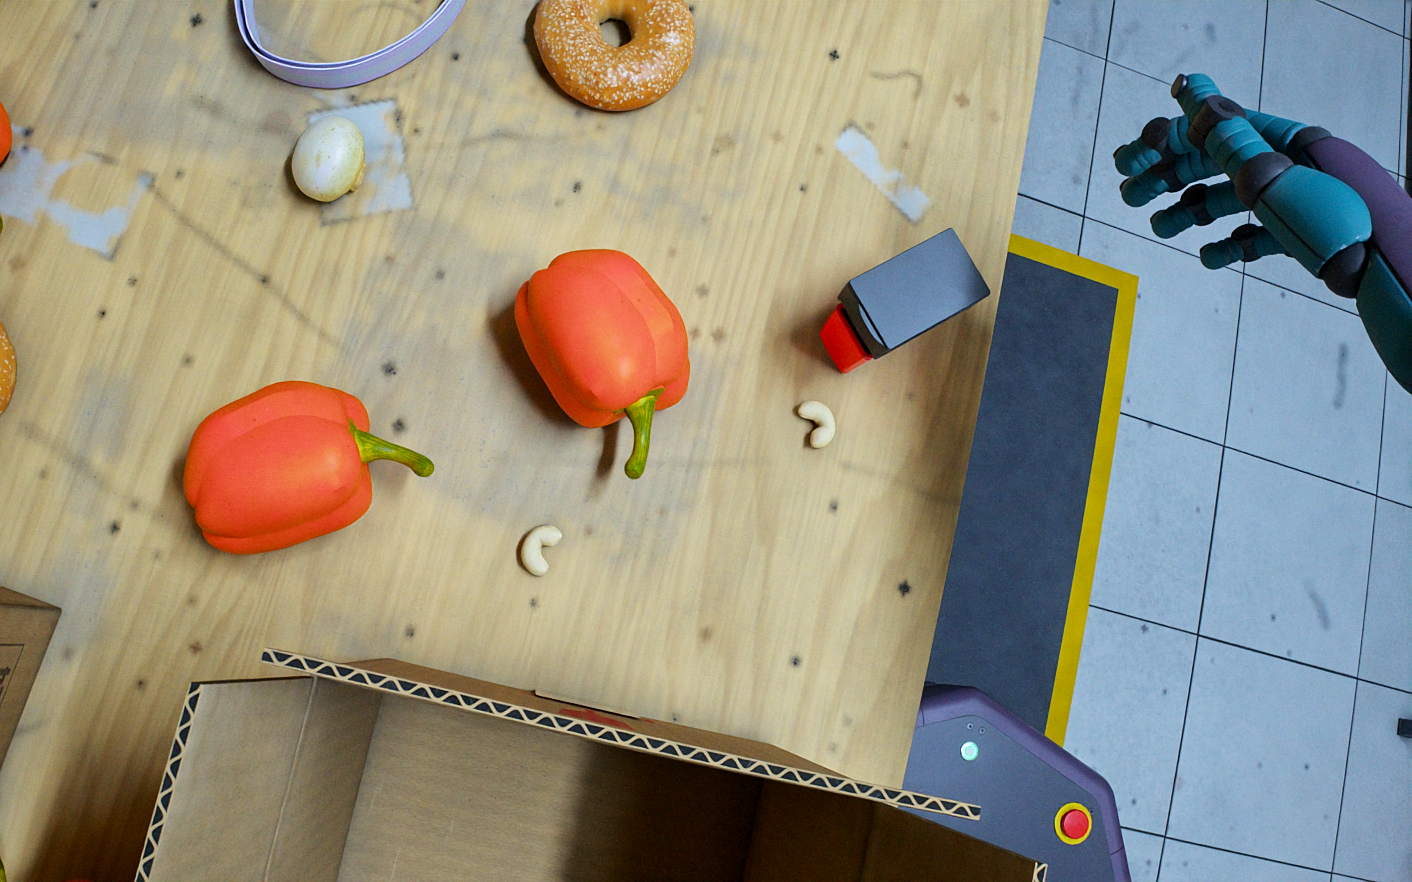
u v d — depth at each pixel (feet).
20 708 1.493
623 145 1.839
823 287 1.844
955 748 3.775
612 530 1.705
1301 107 5.646
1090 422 5.027
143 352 1.644
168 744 1.536
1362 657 5.038
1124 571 4.924
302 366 1.680
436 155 1.784
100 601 1.561
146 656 1.556
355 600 1.622
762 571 1.729
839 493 1.775
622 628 1.677
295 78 1.741
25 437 1.589
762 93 1.901
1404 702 5.026
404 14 1.827
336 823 1.409
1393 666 5.056
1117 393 5.094
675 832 1.612
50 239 1.655
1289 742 4.887
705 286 1.811
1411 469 5.297
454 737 1.591
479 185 1.785
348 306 1.710
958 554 4.794
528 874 1.567
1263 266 5.388
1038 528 4.879
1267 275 5.381
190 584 1.587
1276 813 4.807
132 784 1.517
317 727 1.129
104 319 1.644
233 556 1.606
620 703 1.654
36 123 1.688
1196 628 4.926
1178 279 5.286
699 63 1.894
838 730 1.697
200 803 0.794
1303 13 5.791
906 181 1.910
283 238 1.716
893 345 1.572
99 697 1.533
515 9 1.861
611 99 1.790
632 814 1.608
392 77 1.800
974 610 4.754
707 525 1.731
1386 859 4.849
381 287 1.725
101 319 1.643
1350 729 4.954
